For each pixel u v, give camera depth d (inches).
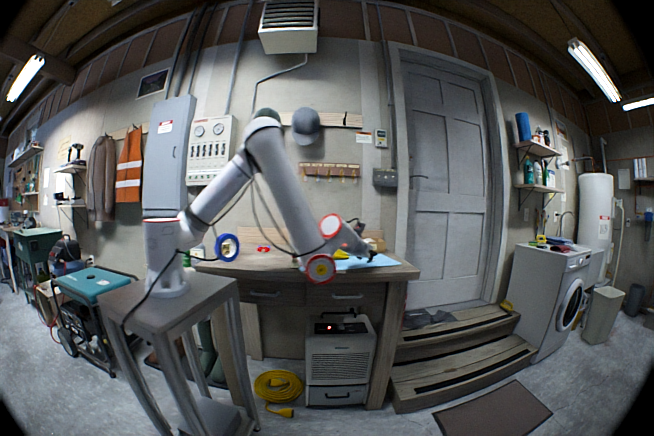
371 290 33.30
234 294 26.64
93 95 47.82
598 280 34.94
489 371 32.77
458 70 52.53
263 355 54.97
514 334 43.46
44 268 50.99
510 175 52.71
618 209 37.08
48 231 40.72
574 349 28.22
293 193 20.60
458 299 59.74
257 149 20.18
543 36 36.46
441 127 56.65
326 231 25.34
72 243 44.18
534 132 51.81
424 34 49.97
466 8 45.26
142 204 47.85
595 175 37.44
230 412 25.39
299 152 51.56
